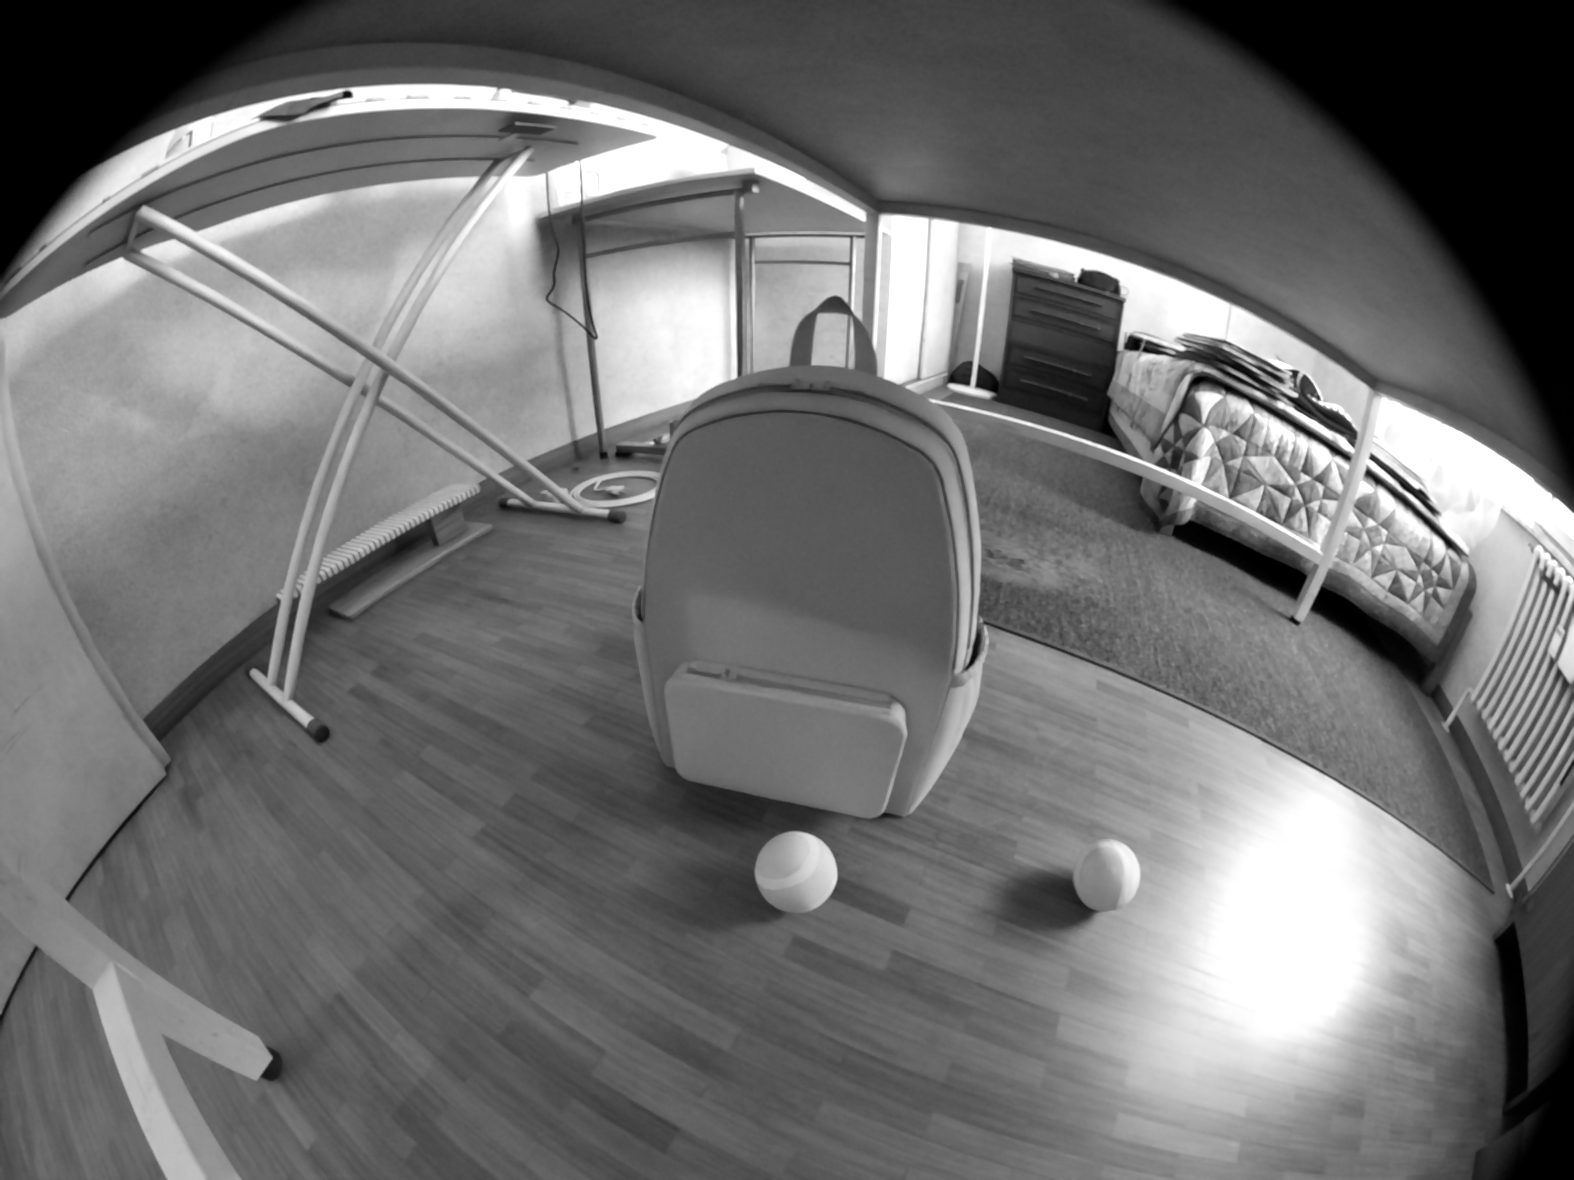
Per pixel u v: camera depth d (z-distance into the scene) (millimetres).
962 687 412
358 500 880
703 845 506
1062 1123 312
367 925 436
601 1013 395
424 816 528
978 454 1456
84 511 344
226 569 671
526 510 1118
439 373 894
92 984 152
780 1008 399
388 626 802
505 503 1121
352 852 493
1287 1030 312
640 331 1345
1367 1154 171
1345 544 754
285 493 722
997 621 761
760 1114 342
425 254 540
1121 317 1672
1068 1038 361
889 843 503
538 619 781
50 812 345
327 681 705
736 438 307
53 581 289
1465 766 523
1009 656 707
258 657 779
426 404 910
